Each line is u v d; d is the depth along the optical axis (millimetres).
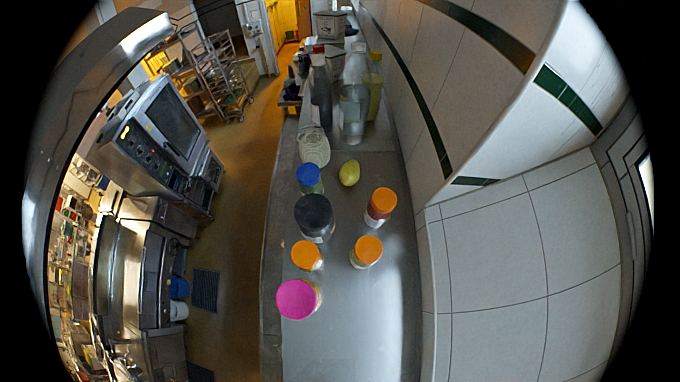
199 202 2050
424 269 404
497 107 164
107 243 1078
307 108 693
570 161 171
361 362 371
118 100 2019
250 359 1613
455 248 341
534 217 229
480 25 132
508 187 281
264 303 1111
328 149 530
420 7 260
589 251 117
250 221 2275
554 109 115
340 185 557
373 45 798
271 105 3138
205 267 2026
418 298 410
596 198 116
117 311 893
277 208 1372
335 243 492
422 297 398
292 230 505
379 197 401
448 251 351
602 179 101
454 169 289
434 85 313
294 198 541
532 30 60
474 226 322
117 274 1061
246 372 1535
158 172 1226
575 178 161
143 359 753
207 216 2090
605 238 87
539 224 218
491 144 208
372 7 671
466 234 331
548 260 188
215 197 2408
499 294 246
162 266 1437
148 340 907
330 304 432
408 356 372
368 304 431
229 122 2971
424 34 292
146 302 1110
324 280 455
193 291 1893
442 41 238
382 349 384
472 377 210
